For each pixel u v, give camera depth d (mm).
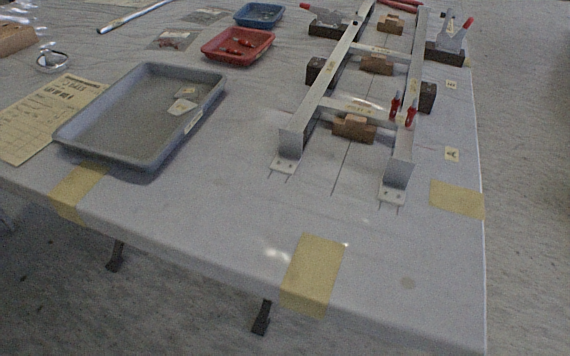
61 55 636
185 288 1109
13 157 437
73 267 1138
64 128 445
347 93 570
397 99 443
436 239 368
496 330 1023
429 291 324
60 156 444
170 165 437
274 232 370
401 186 419
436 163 455
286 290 324
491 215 1361
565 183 1509
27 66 623
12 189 431
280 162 441
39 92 552
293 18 803
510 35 2804
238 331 1016
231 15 809
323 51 679
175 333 1002
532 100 2034
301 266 342
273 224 378
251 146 467
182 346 975
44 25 770
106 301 1059
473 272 339
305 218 385
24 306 1028
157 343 977
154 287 1105
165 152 433
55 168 427
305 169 439
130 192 403
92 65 625
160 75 582
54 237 1220
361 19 686
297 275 334
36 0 900
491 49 2556
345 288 326
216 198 401
